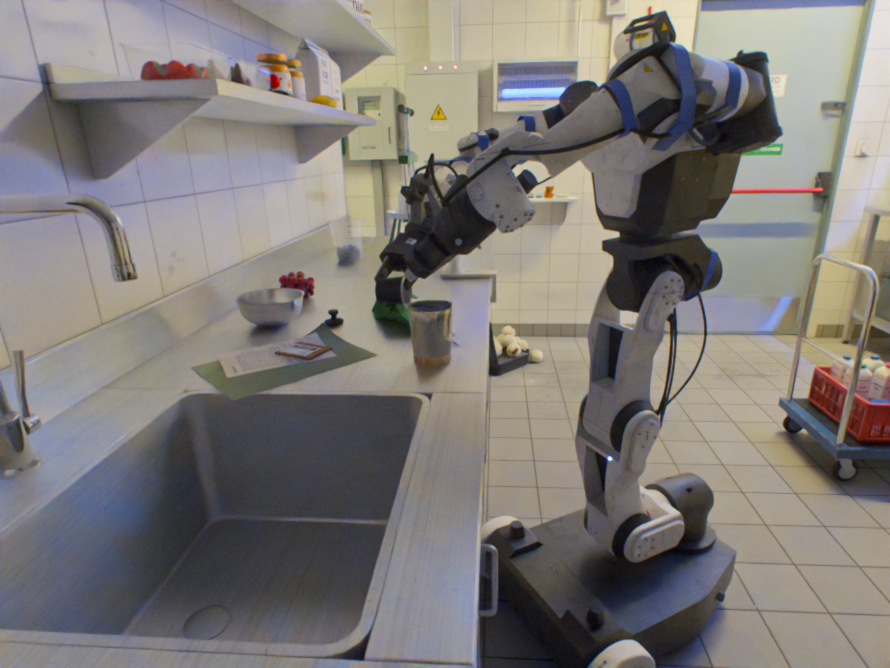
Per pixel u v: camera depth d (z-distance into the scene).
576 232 3.708
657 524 1.468
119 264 0.608
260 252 1.672
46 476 0.708
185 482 0.943
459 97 3.349
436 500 0.644
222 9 1.430
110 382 0.996
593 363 1.369
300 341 1.191
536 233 3.730
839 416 2.284
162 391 0.957
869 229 3.446
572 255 3.763
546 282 3.840
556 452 2.461
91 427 0.835
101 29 0.991
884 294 3.450
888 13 3.157
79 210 0.591
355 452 0.966
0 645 0.463
